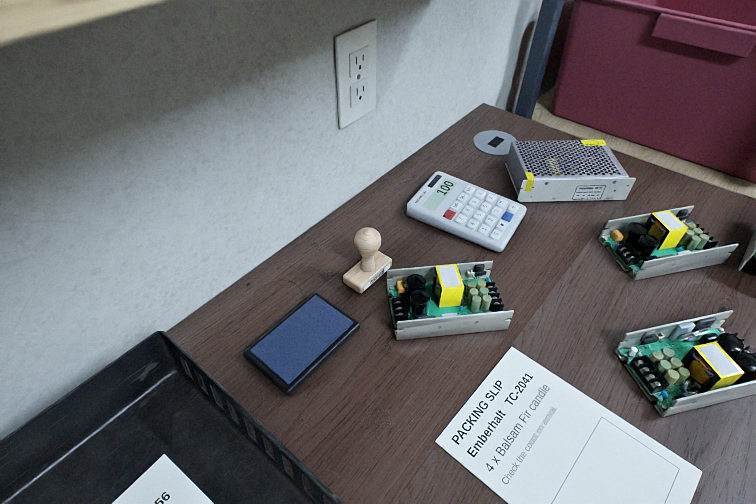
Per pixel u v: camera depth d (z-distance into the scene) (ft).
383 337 1.733
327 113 1.898
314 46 1.680
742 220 2.199
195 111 1.431
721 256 1.962
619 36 2.781
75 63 1.130
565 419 1.516
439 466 1.415
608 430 1.493
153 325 1.705
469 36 2.488
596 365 1.660
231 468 1.396
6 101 1.062
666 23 2.560
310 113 1.822
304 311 1.759
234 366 1.646
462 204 2.180
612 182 2.217
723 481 1.400
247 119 1.598
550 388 1.590
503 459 1.426
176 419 1.499
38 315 1.353
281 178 1.865
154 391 1.566
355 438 1.472
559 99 3.234
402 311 1.749
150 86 1.291
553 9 2.736
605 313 1.819
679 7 4.215
